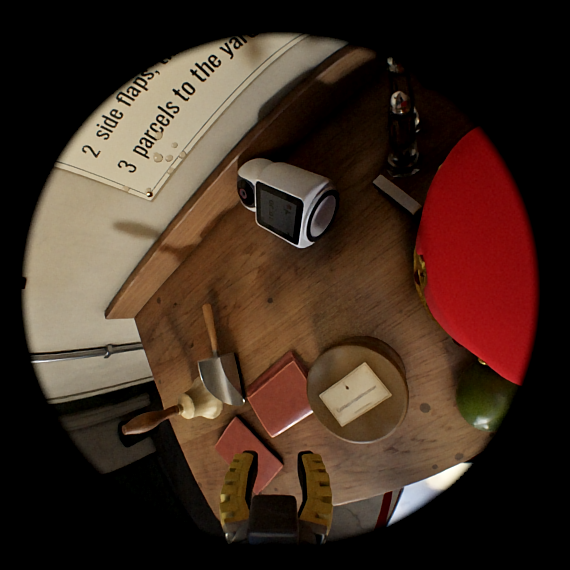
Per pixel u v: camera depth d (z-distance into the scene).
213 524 1.511
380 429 0.203
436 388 0.244
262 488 0.324
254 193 0.304
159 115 0.228
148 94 0.201
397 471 0.255
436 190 0.139
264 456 0.331
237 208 0.399
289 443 0.328
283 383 0.320
